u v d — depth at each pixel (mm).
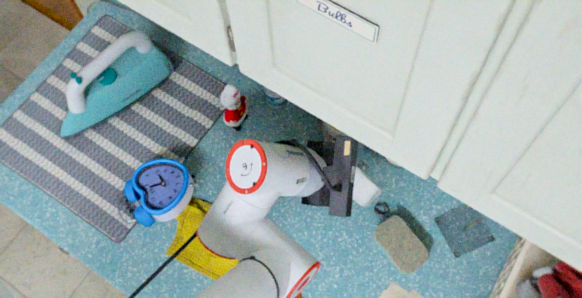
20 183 1286
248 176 881
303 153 948
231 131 1330
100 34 1437
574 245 651
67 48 1426
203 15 730
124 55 1320
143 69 1313
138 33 1280
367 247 1218
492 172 626
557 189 583
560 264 1046
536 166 579
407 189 1268
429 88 569
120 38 1256
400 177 1279
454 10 462
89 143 1319
